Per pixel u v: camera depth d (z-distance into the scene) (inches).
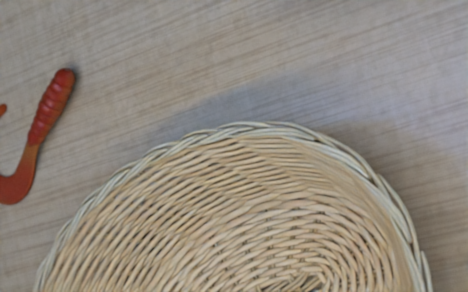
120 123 19.28
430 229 15.67
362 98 16.30
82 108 19.84
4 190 21.05
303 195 16.78
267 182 16.71
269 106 17.33
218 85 17.94
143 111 18.95
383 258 15.97
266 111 17.37
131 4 19.06
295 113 17.03
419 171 15.76
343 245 16.41
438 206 15.59
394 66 15.96
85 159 19.83
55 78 19.54
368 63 16.22
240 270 17.59
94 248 17.70
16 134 20.93
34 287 17.70
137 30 18.99
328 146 14.37
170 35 18.54
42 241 20.56
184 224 17.82
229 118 17.82
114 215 17.18
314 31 16.78
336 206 16.47
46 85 20.40
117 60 19.29
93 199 16.75
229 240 17.74
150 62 18.82
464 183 15.33
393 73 15.97
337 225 16.42
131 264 18.19
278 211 17.11
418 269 13.64
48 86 19.70
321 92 16.73
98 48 19.56
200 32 18.14
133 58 19.06
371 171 14.06
